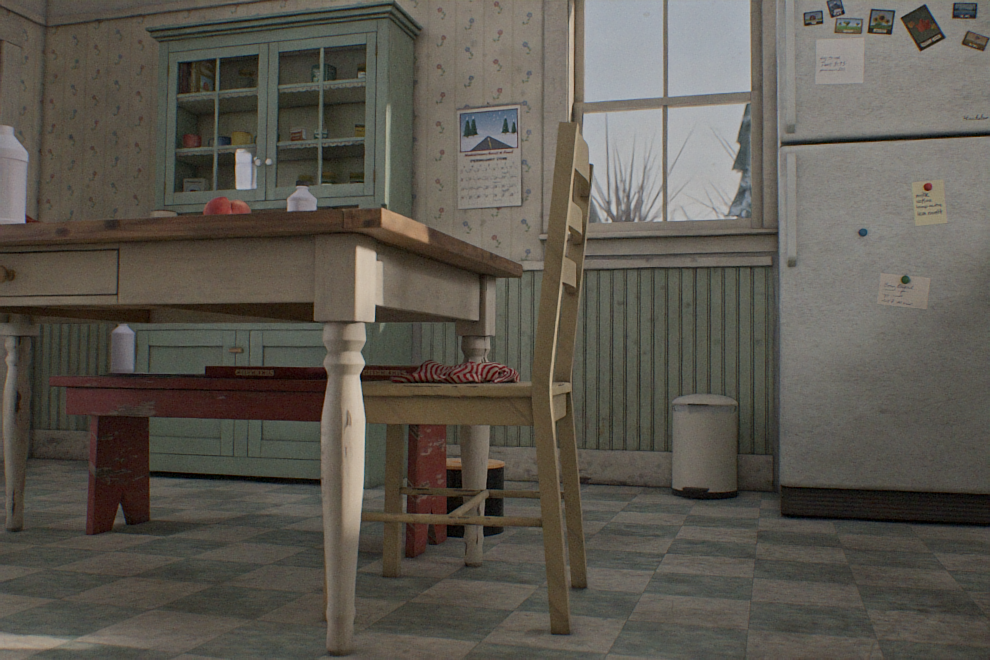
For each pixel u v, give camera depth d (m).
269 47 4.126
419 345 4.215
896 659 1.596
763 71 3.827
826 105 3.083
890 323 3.001
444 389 1.787
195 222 1.642
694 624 1.813
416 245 1.768
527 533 2.787
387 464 2.196
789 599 2.012
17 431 2.707
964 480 2.921
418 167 4.250
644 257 3.950
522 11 4.143
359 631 1.747
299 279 1.639
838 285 3.050
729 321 3.833
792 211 3.053
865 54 3.055
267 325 3.892
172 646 1.637
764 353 3.789
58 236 1.723
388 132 3.973
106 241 1.743
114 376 2.727
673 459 3.648
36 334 2.761
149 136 4.660
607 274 3.982
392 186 4.014
